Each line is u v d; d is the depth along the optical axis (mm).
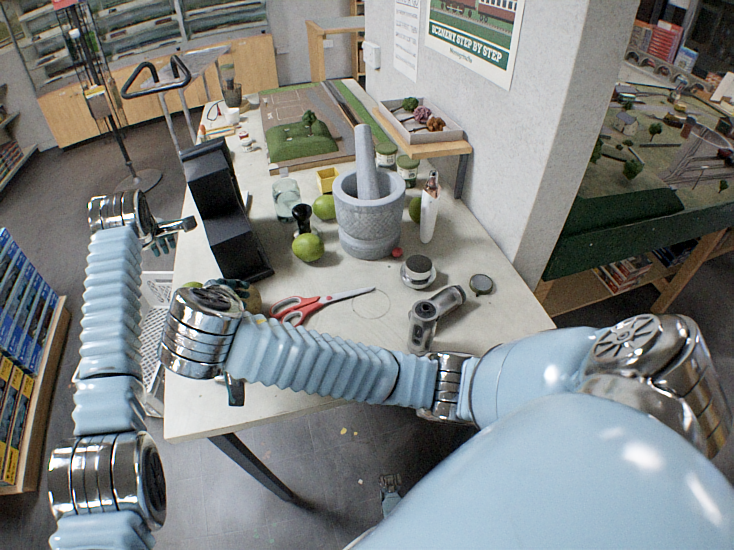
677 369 165
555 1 438
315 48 2366
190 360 290
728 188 1010
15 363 1197
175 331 286
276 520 1104
